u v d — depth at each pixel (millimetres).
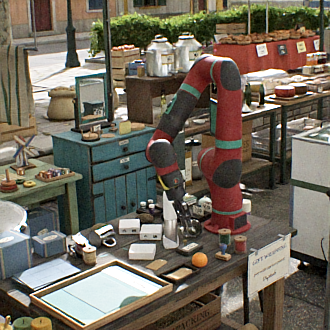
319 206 3764
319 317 3434
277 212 5070
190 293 2298
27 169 4174
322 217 3765
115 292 2117
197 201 3048
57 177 3916
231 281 3911
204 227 2705
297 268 4054
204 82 2416
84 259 2386
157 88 5235
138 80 4856
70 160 4221
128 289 2136
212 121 2672
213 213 2678
